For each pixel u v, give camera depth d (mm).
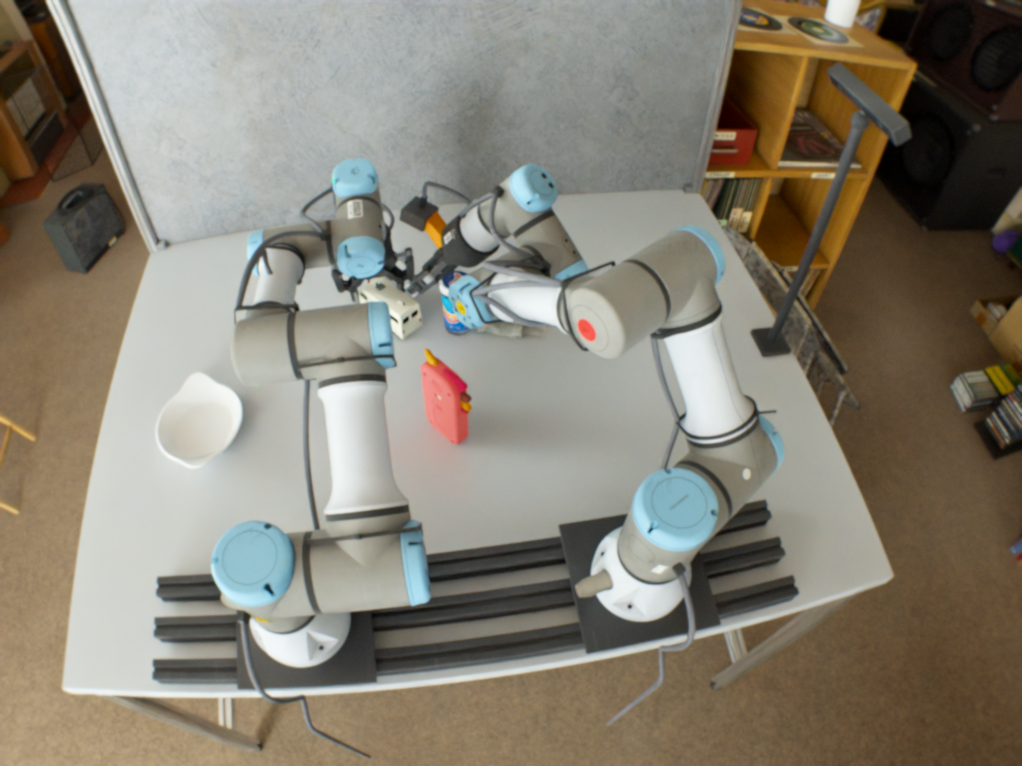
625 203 1331
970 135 2198
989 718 1335
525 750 1392
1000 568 1600
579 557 812
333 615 714
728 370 651
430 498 907
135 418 991
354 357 641
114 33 873
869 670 1454
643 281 578
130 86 962
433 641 780
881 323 2259
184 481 919
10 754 1293
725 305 1143
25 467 1858
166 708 948
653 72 1125
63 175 3010
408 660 736
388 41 1011
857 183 1609
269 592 587
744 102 1572
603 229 1274
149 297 1172
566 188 1334
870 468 1856
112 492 902
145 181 1134
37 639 1493
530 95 1142
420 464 942
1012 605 1523
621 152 1274
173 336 1104
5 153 2855
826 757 1320
